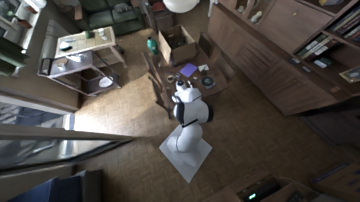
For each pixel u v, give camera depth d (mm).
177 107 462
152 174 1518
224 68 1368
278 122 1755
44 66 1681
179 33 1525
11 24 1714
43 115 2057
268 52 1605
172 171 1519
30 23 1942
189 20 3326
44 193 996
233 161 1535
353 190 1099
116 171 1565
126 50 2825
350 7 1013
